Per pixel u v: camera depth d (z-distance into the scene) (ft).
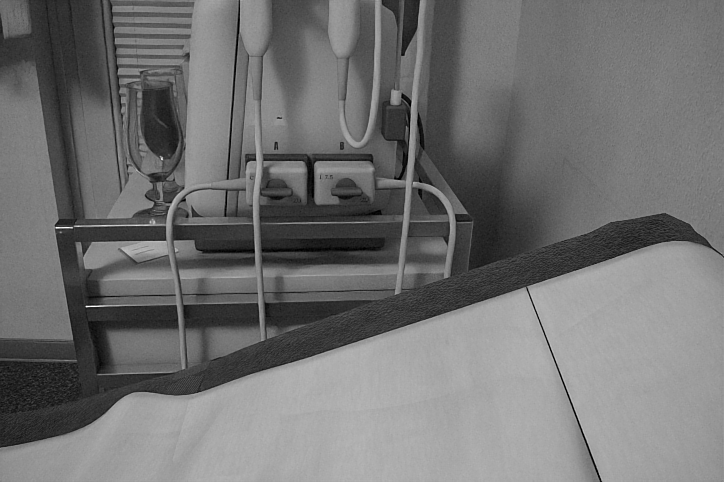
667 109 2.516
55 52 4.859
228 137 2.427
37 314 5.418
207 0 2.247
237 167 2.472
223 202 2.527
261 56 2.186
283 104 2.402
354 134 2.493
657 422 0.922
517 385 1.110
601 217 3.141
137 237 2.313
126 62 4.912
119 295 2.469
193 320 2.550
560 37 3.754
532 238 4.238
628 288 1.228
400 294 1.554
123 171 5.233
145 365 2.587
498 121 4.893
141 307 2.426
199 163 2.461
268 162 2.385
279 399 1.347
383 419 1.168
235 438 1.250
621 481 0.859
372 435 1.141
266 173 2.329
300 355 1.496
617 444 0.916
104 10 4.729
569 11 3.609
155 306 2.431
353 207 2.637
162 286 2.475
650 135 2.654
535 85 4.223
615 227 1.448
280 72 2.354
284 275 2.524
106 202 5.318
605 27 3.116
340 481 1.069
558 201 3.756
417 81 2.250
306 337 1.556
